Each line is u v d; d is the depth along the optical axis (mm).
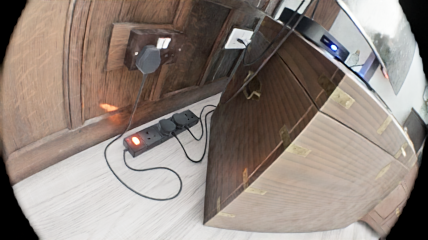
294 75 309
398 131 239
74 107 353
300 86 279
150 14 380
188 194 510
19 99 212
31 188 273
